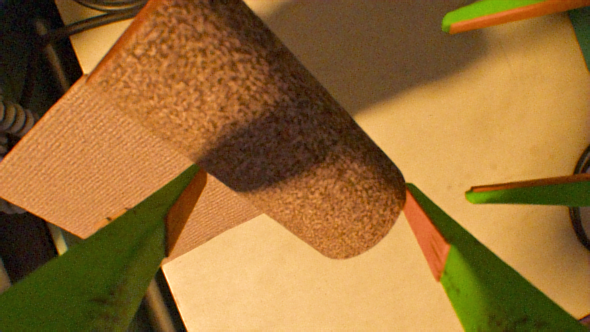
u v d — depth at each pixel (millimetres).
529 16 125
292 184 125
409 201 148
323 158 125
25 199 215
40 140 182
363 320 305
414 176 307
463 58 309
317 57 297
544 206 318
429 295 310
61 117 171
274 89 112
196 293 291
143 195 207
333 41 298
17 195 212
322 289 301
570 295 322
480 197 125
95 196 209
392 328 307
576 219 315
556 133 318
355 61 300
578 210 314
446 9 306
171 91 101
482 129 312
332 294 302
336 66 298
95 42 280
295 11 294
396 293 307
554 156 318
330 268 301
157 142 179
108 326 77
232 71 104
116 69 97
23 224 337
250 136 113
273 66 112
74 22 278
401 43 303
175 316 515
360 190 136
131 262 87
